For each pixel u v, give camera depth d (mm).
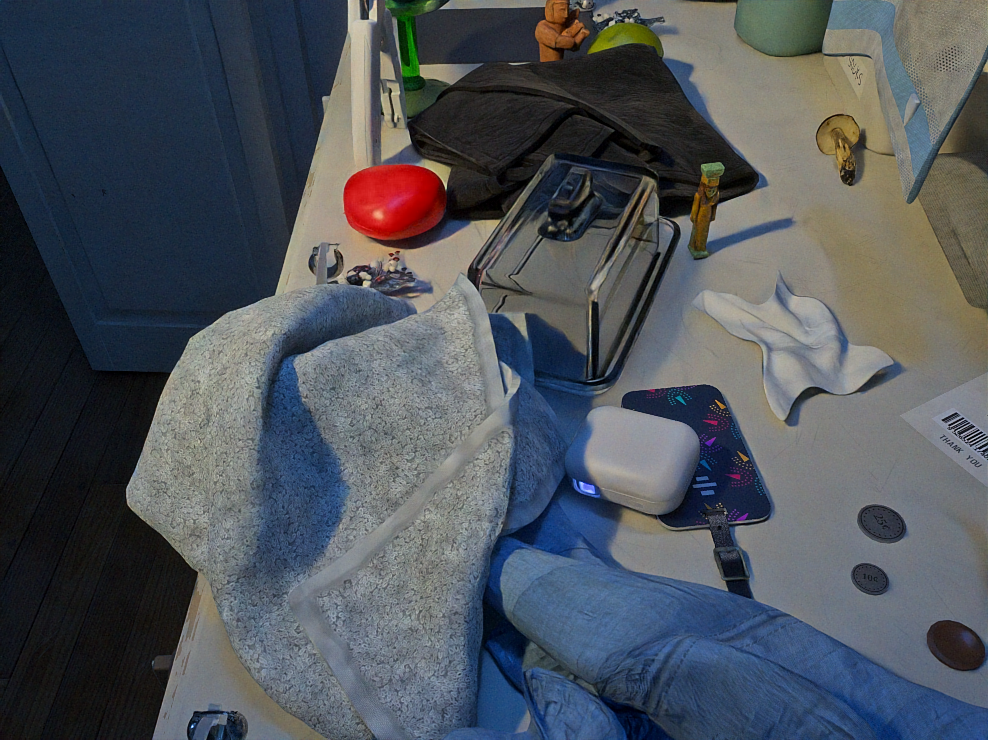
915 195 472
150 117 1459
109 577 1498
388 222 618
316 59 1592
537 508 424
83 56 1393
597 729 317
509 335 501
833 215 669
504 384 437
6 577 1501
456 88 730
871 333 567
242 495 371
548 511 443
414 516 400
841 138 712
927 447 493
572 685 342
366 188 628
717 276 614
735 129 773
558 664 390
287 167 1639
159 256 1654
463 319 471
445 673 359
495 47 906
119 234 1625
